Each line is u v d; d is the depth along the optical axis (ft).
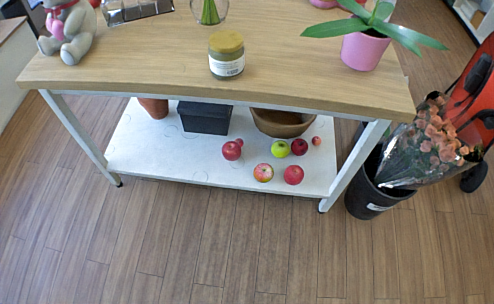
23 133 4.799
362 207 3.672
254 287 3.508
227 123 3.883
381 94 2.000
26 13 5.585
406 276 3.552
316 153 3.887
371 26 1.854
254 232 3.925
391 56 2.284
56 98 2.480
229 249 3.783
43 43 2.058
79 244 3.701
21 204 3.976
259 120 3.696
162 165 3.728
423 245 3.798
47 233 3.748
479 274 3.483
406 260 3.682
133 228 3.890
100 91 2.318
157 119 4.137
